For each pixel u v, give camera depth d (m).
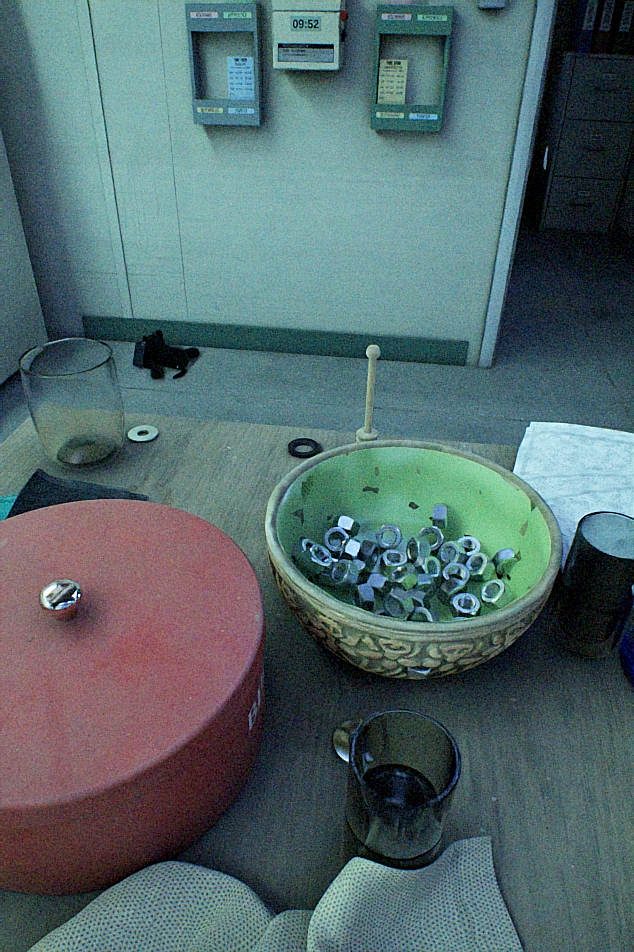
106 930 0.270
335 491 0.490
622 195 4.002
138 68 2.065
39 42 2.059
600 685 0.397
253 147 2.156
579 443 0.584
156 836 0.290
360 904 0.267
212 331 2.556
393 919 0.278
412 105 1.957
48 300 2.594
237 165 2.196
